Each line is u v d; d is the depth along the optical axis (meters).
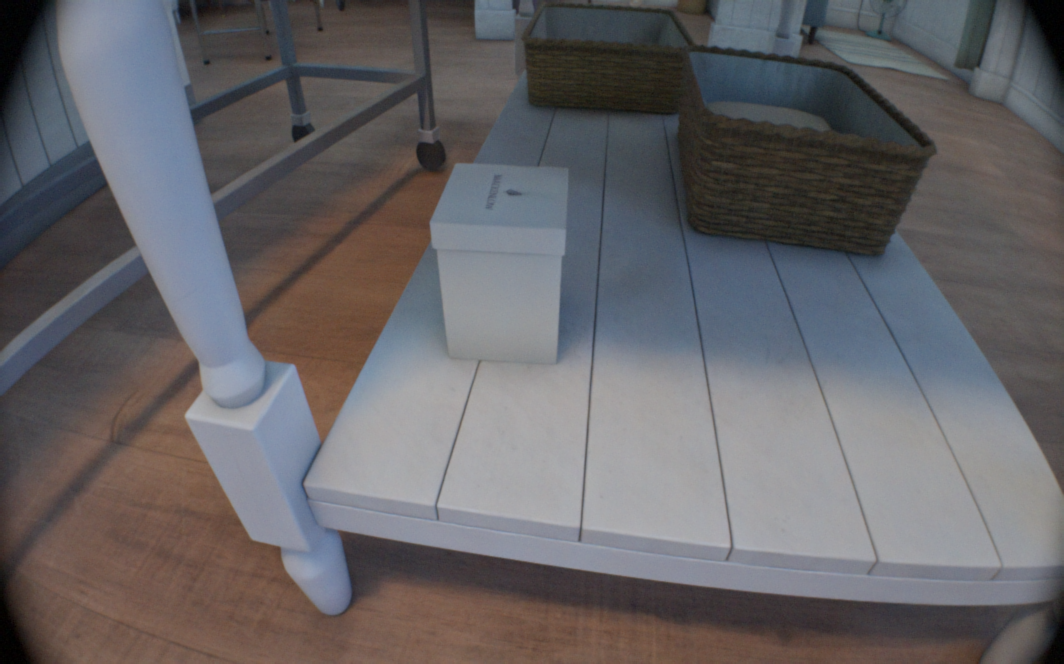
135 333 0.782
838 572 0.335
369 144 1.354
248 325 0.800
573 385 0.438
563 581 0.514
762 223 0.600
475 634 0.475
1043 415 0.674
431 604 0.495
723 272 0.568
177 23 3.085
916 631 0.467
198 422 0.312
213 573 0.505
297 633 0.468
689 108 0.678
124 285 0.551
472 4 3.083
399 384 0.436
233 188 0.684
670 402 0.425
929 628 0.468
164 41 0.208
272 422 0.325
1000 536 0.329
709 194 0.594
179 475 0.591
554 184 0.431
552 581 0.514
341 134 0.876
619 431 0.402
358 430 0.399
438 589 0.506
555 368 0.453
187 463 0.604
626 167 0.773
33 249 0.987
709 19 2.906
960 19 2.328
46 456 0.597
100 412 0.658
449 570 0.520
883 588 0.340
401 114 1.532
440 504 0.353
